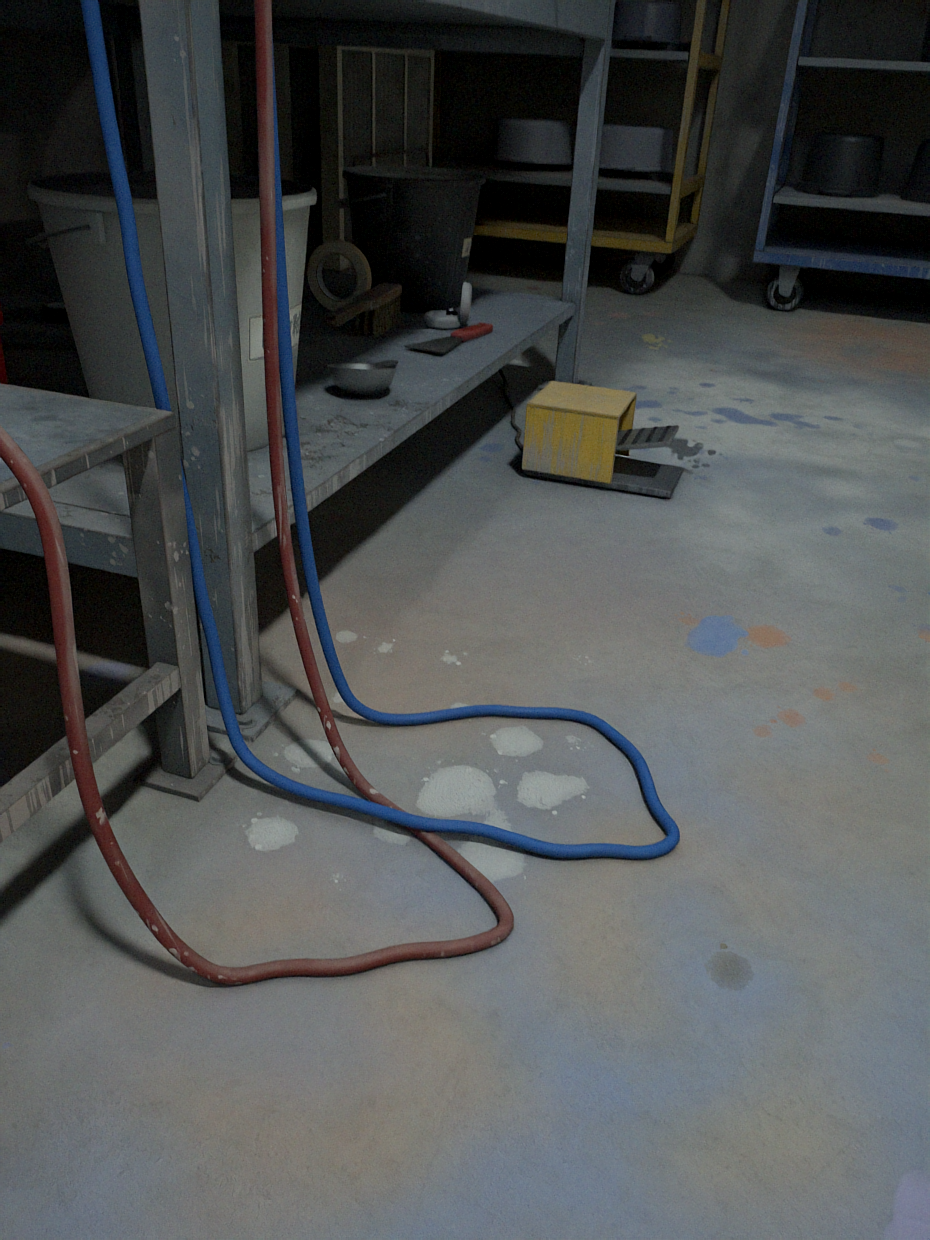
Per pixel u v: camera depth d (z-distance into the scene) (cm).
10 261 188.3
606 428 145.6
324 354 147.8
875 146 264.7
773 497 151.8
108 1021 64.0
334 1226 53.3
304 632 82.1
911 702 102.2
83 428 67.8
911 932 74.0
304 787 82.6
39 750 88.6
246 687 93.1
